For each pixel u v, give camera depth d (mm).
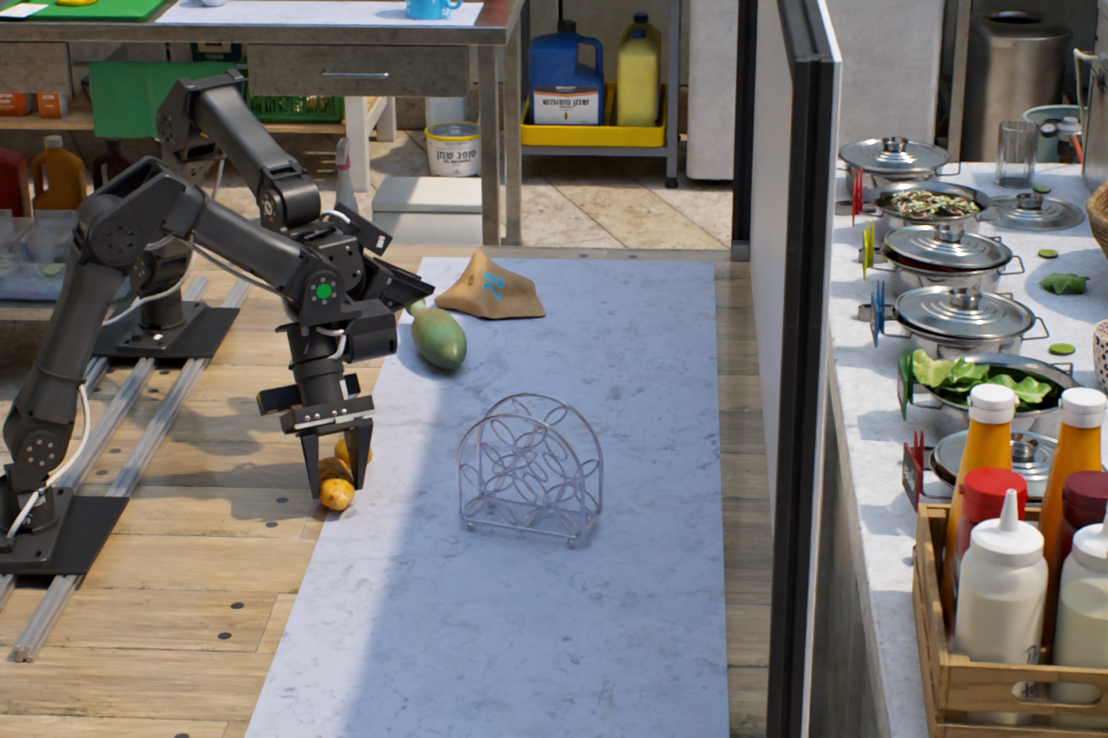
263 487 2452
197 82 2557
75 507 2347
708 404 2670
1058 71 5856
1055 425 2315
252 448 2558
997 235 3042
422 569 2248
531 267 3179
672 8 5808
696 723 1951
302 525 2356
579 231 5658
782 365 1631
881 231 3001
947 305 2538
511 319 2967
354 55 4148
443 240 4660
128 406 2666
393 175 6171
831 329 2688
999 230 3064
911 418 2413
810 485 1667
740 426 2608
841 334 2670
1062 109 4699
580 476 2251
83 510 2339
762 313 2704
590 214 5799
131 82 4235
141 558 2283
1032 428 2291
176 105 2571
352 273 2430
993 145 5910
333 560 2270
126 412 2654
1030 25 5809
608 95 6400
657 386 2728
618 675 2035
